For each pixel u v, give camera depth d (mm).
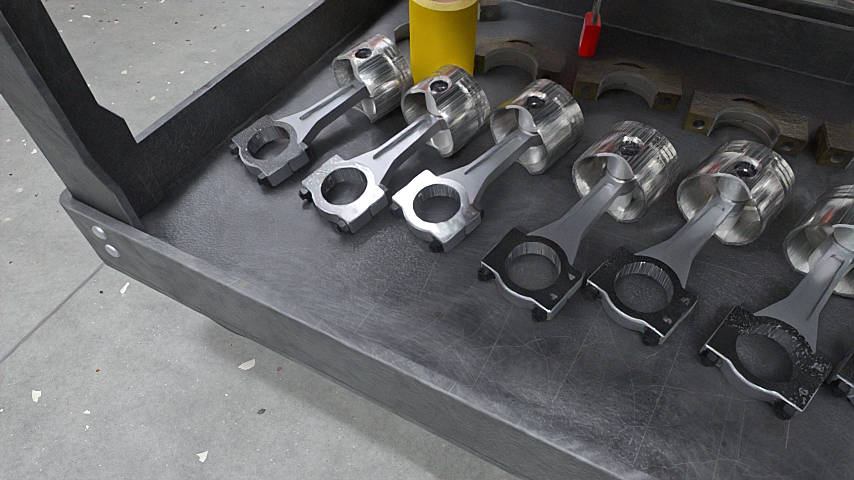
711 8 715
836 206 461
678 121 651
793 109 667
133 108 949
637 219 520
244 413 603
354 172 561
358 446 581
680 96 646
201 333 667
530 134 561
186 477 560
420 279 502
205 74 1015
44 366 638
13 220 782
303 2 1190
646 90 673
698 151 617
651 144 501
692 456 402
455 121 552
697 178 538
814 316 440
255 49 627
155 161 548
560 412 422
